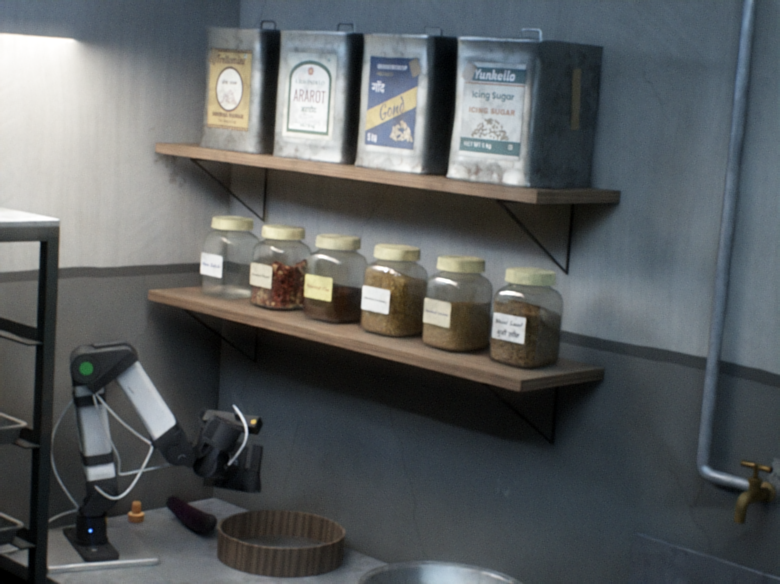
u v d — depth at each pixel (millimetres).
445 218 2952
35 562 2612
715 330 2501
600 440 2714
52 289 2554
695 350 2563
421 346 2779
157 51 3211
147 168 3237
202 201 3359
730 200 2470
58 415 3166
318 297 2959
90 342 3197
